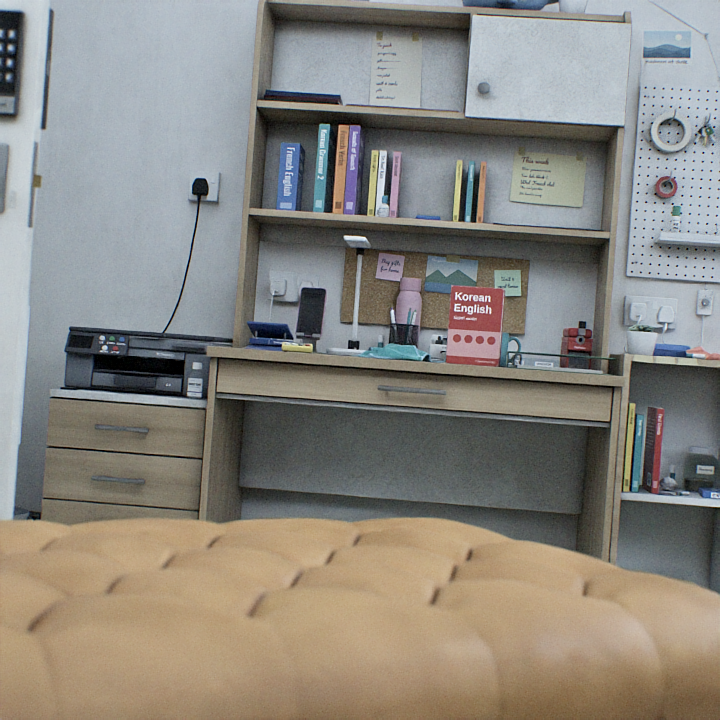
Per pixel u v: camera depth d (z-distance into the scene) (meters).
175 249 3.738
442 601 1.445
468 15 3.509
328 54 3.692
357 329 3.702
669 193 3.590
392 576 1.491
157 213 3.742
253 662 1.171
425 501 3.590
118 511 3.235
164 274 3.740
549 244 3.648
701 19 3.635
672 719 1.420
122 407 3.235
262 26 3.480
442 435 3.587
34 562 1.410
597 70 3.397
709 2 3.634
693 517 3.622
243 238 3.479
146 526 1.742
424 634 1.289
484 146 3.661
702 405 3.620
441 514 3.685
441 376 3.110
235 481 3.567
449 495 3.586
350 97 3.687
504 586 1.461
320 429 3.610
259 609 1.332
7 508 2.111
